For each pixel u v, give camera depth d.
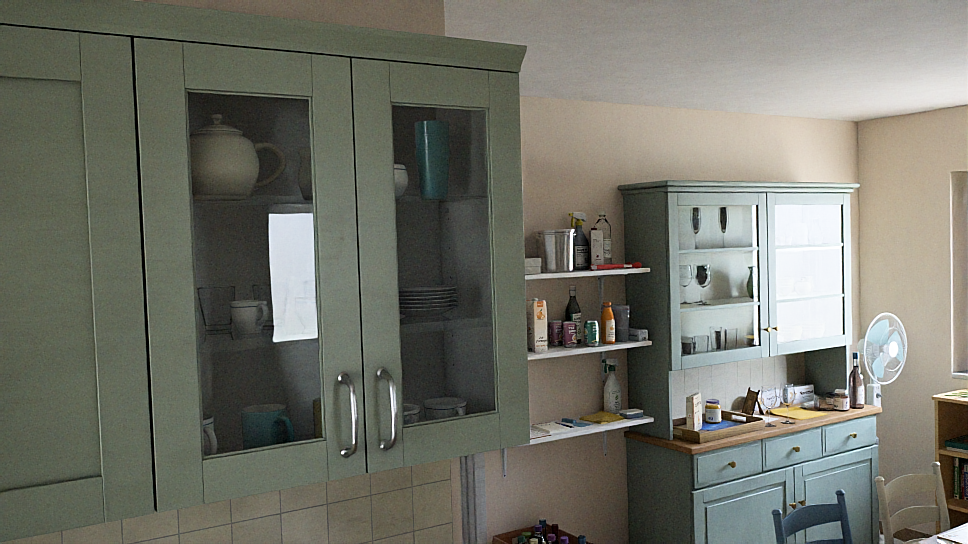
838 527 4.452
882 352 4.760
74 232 1.243
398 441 1.521
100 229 1.254
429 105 1.545
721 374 4.582
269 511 1.729
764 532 4.145
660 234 3.996
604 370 4.098
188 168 1.323
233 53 1.352
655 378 4.073
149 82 1.286
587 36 2.777
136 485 1.288
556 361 4.013
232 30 1.340
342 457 1.465
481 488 3.788
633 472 4.209
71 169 1.239
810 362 4.913
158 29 1.288
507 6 2.390
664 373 4.020
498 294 1.628
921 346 4.931
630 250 4.175
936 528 4.585
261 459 1.389
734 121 4.623
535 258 3.670
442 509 1.944
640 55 3.095
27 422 1.216
